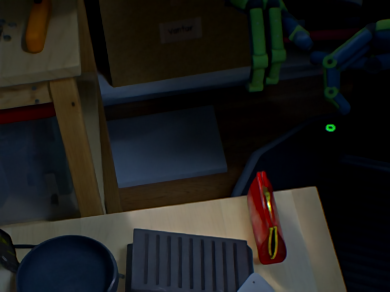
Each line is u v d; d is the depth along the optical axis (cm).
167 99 233.4
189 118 224.5
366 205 165.6
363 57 102.6
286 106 224.6
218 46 177.0
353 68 103.5
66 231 108.4
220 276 96.4
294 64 179.7
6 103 115.7
